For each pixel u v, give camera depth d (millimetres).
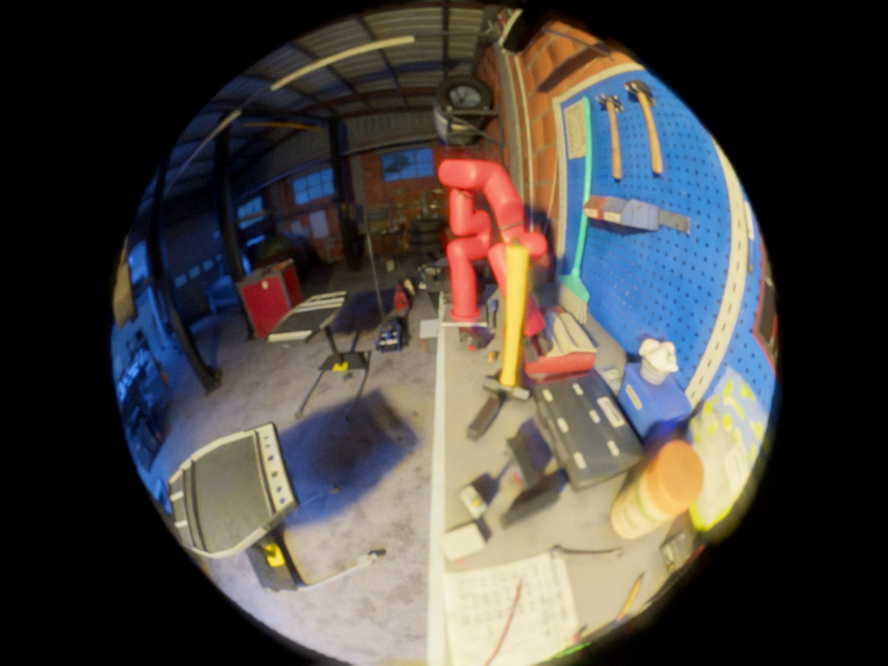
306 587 544
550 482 387
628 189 517
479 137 2973
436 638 140
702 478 146
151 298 2811
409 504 1110
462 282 889
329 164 5552
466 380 674
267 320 2458
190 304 4678
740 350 192
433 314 3071
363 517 1029
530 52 606
